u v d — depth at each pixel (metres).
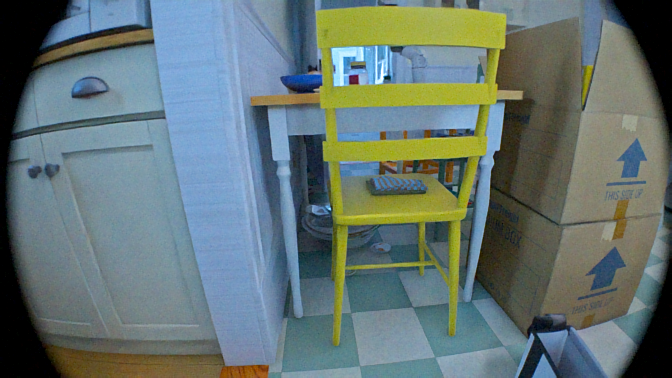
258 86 0.958
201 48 0.544
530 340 0.668
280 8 1.738
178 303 0.778
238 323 0.768
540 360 0.611
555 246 0.746
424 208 0.766
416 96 0.597
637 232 0.759
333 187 0.711
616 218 0.737
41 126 0.583
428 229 1.641
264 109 1.047
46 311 0.761
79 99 0.576
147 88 0.586
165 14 0.516
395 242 1.512
